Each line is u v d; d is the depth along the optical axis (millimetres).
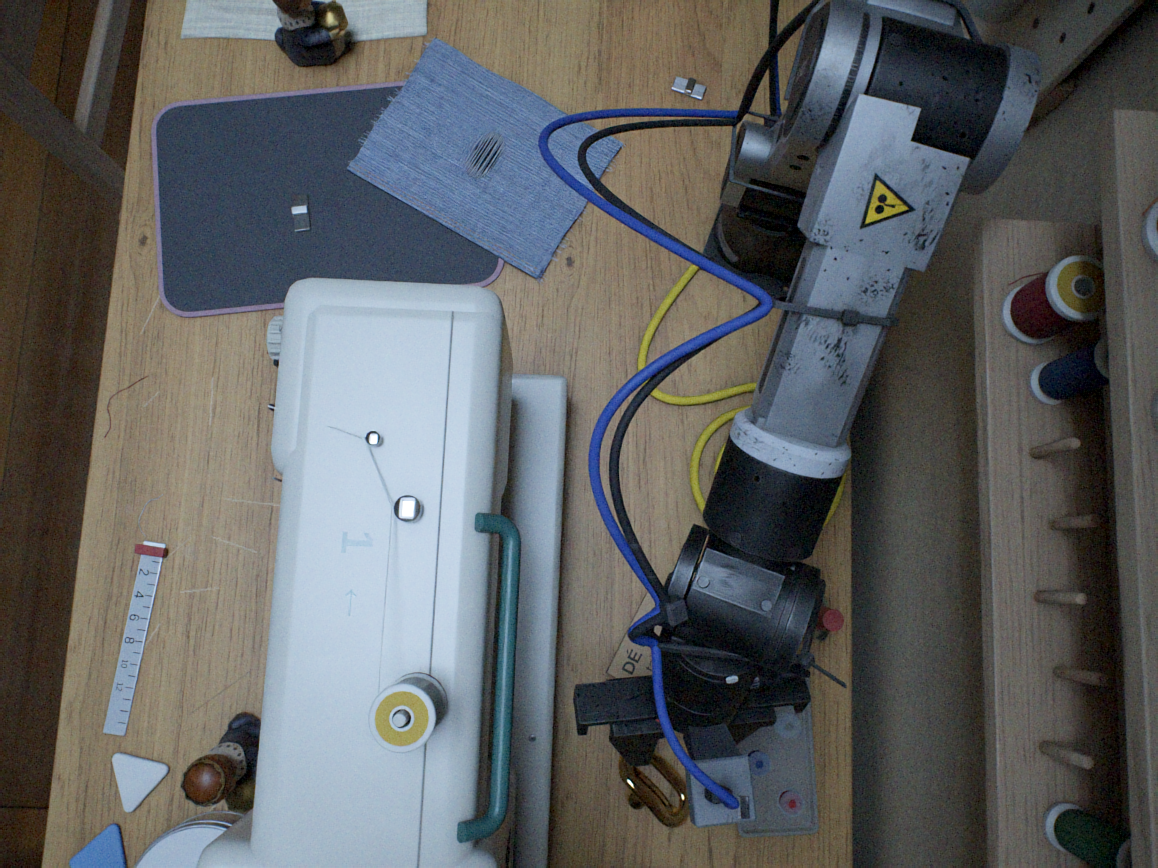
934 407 651
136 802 701
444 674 438
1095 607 414
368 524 447
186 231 772
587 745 724
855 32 360
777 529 416
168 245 770
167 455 746
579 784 719
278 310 768
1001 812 399
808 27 421
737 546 424
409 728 390
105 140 1578
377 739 389
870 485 776
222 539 738
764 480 410
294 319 465
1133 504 315
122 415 750
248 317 766
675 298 777
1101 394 429
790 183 623
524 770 648
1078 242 440
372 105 795
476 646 445
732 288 785
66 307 1532
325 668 436
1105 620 413
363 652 438
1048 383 412
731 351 777
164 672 721
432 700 396
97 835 701
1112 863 349
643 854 713
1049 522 417
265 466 748
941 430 637
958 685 593
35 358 1517
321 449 452
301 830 425
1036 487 421
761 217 679
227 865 423
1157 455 317
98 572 730
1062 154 496
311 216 778
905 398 706
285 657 437
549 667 659
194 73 797
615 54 814
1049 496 421
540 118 796
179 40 801
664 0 824
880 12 415
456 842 428
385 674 437
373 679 436
